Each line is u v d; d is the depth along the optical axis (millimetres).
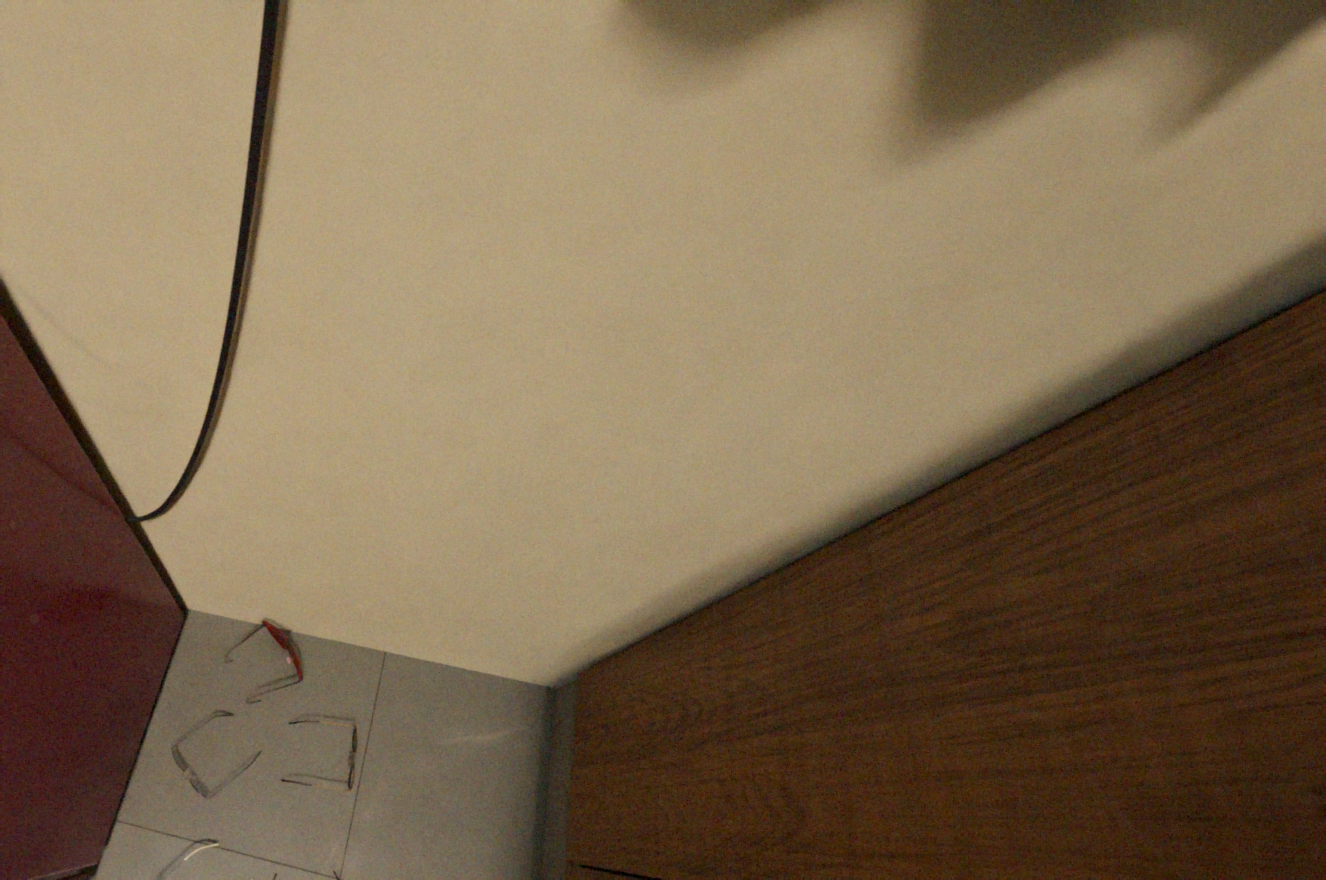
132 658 636
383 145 216
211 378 361
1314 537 175
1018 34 155
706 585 452
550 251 239
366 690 793
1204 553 197
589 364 286
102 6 197
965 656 265
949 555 283
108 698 594
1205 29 147
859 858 292
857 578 332
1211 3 143
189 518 558
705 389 284
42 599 424
